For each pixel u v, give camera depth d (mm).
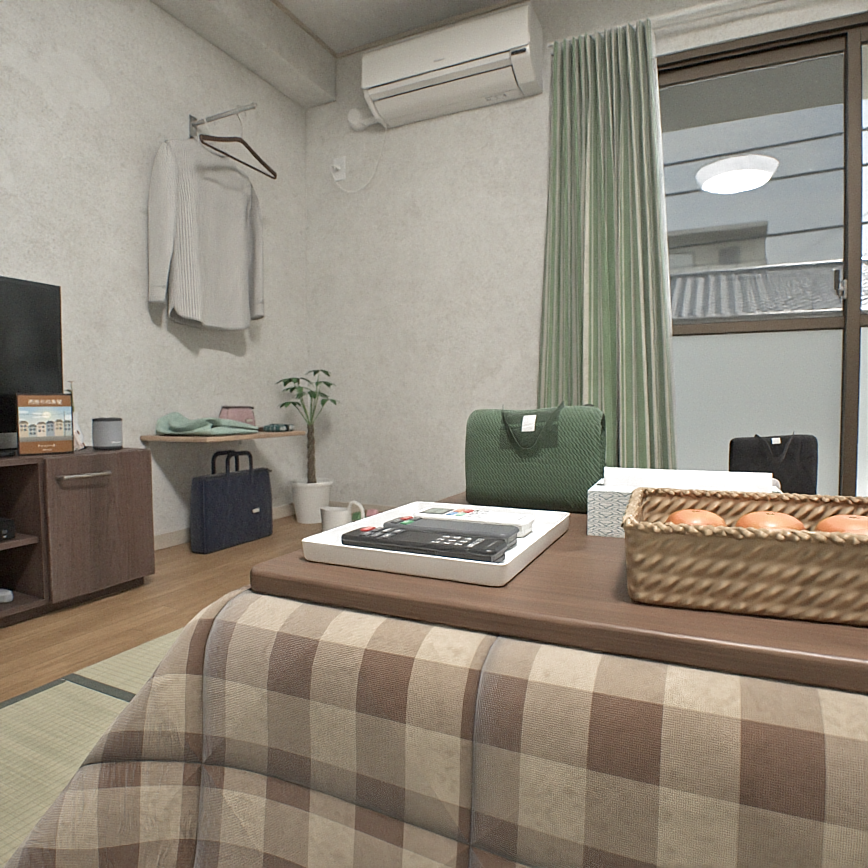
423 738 426
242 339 2698
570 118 2376
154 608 1627
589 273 2333
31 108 1819
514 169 2600
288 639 495
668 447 2284
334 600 519
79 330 1991
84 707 1081
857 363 2099
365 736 448
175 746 511
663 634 401
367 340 2970
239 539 2370
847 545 399
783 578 416
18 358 1594
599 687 390
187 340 2413
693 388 2389
